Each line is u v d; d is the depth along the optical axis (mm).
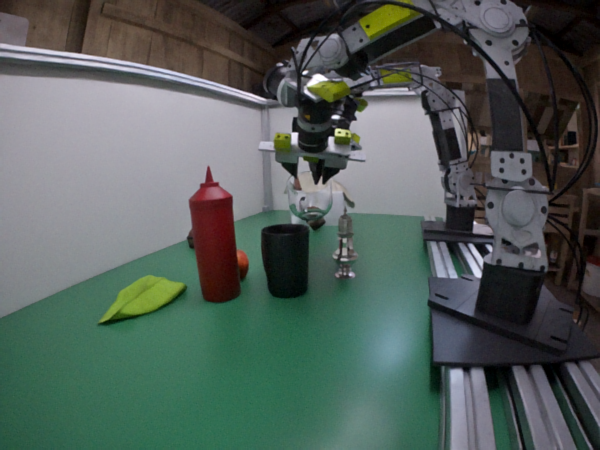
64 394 194
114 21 944
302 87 384
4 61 240
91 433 159
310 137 448
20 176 346
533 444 112
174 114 791
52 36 649
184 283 553
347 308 449
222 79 1990
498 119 238
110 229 613
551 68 1652
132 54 1148
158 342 342
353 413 232
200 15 1548
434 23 281
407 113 1099
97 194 564
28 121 339
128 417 197
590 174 1713
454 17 270
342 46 327
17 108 304
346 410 237
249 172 1264
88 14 755
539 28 1573
